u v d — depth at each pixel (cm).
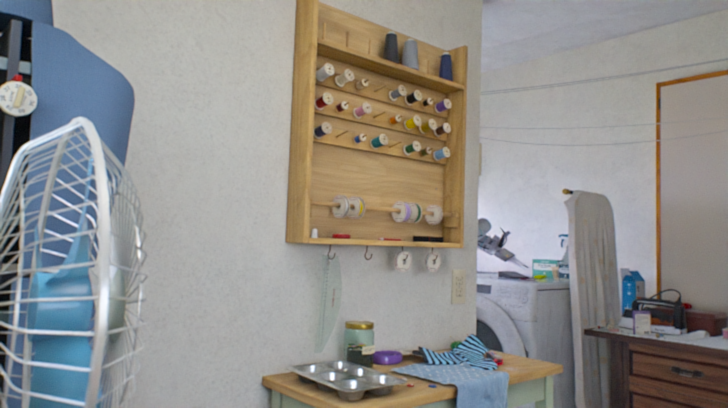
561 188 362.3
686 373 244.3
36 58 80.6
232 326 133.4
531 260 374.7
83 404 35.0
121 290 49.4
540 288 281.9
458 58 183.5
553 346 288.0
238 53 136.9
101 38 116.3
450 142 183.3
